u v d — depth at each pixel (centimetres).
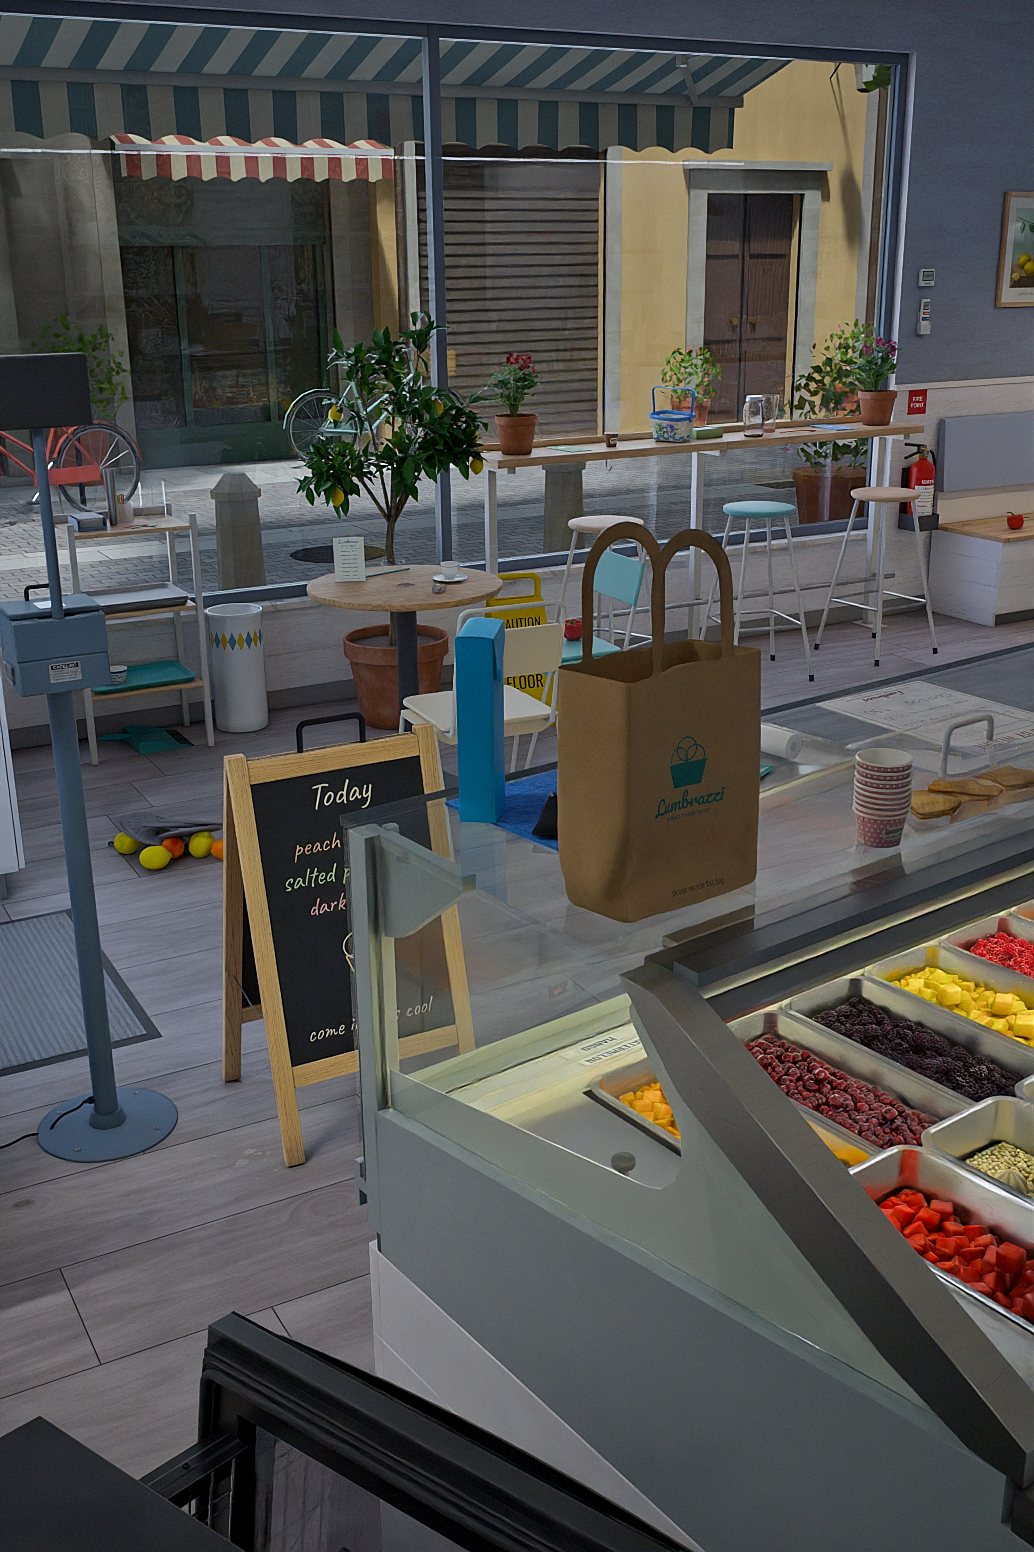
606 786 143.0
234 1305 276.5
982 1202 161.1
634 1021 141.4
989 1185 160.7
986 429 782.5
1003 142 743.9
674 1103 139.0
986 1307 142.2
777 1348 131.4
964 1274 152.5
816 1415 129.0
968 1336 116.9
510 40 615.7
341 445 596.6
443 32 601.7
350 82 730.3
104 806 529.7
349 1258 289.1
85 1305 277.1
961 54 717.5
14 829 448.4
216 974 404.4
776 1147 126.1
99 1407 252.4
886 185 728.9
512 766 508.8
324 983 319.5
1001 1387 114.3
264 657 632.7
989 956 225.9
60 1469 125.6
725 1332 136.9
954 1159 165.3
